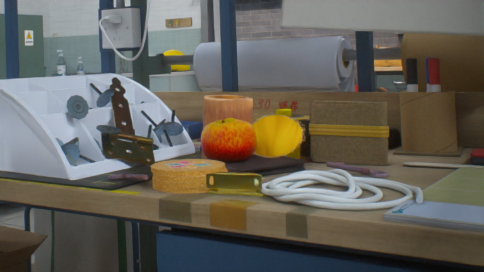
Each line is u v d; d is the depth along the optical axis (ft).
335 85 4.676
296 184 2.667
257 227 2.358
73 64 17.592
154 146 3.486
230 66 4.492
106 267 6.108
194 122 4.551
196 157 3.546
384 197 2.480
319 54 4.726
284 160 3.091
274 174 3.015
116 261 6.134
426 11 3.277
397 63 19.987
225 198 2.557
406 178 2.827
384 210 2.280
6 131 3.306
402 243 2.074
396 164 3.176
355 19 3.454
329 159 3.258
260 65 4.988
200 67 5.293
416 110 3.446
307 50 4.791
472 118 3.599
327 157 3.263
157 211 2.603
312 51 4.765
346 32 22.503
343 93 4.005
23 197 3.025
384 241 2.106
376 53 4.608
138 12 4.882
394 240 2.088
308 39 4.871
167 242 2.639
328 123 3.270
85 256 6.173
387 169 3.053
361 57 3.987
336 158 3.243
